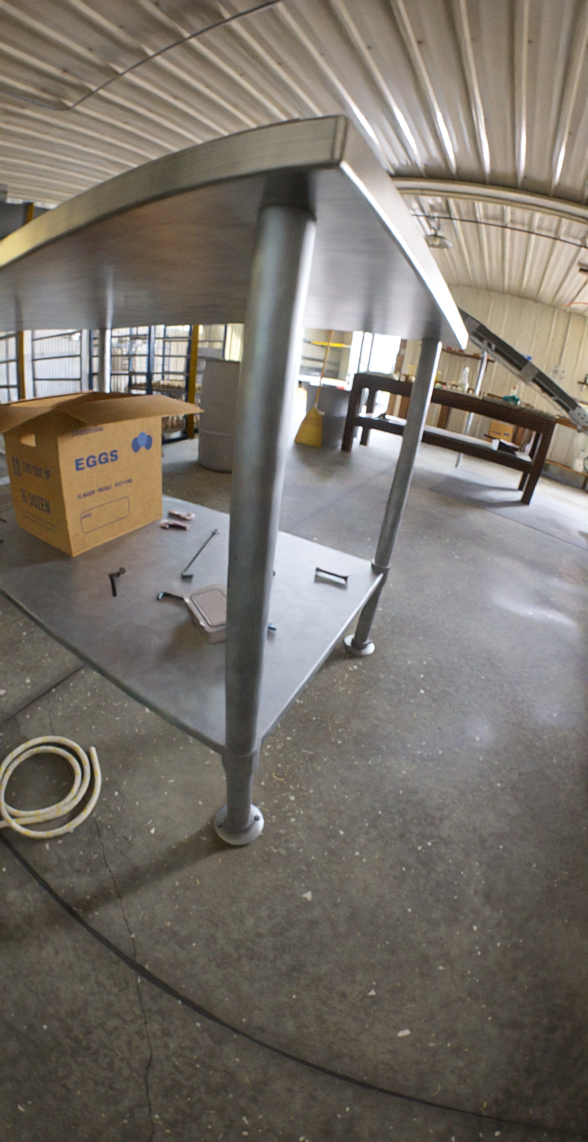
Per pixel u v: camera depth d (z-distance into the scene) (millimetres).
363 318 585
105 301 529
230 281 404
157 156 1646
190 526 1039
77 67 605
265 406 245
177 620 686
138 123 1190
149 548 904
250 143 123
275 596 795
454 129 1100
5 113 750
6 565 755
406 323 552
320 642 686
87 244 229
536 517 2626
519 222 1959
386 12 420
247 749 452
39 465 749
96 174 1761
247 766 465
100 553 855
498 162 1292
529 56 449
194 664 597
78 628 623
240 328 5948
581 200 1316
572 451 4472
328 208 171
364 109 1090
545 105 676
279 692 571
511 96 702
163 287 442
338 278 344
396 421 3327
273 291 204
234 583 324
